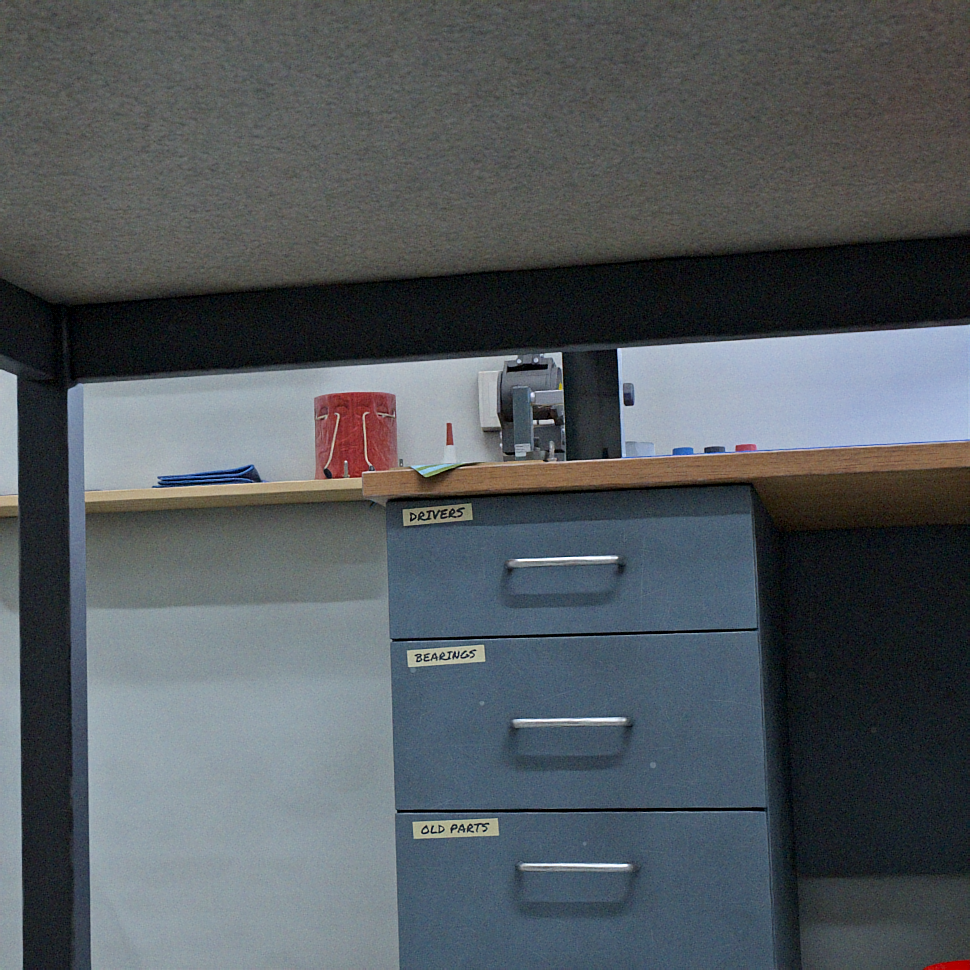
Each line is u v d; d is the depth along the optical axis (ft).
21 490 4.998
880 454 8.377
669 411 11.070
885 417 10.757
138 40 3.153
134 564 11.826
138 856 11.645
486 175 3.939
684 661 8.606
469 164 3.862
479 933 8.729
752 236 4.454
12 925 11.812
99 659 11.827
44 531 4.971
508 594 8.838
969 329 10.685
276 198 4.082
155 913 11.584
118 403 11.951
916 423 10.711
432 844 8.822
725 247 4.551
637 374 11.137
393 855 11.243
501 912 8.712
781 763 9.715
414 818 8.854
